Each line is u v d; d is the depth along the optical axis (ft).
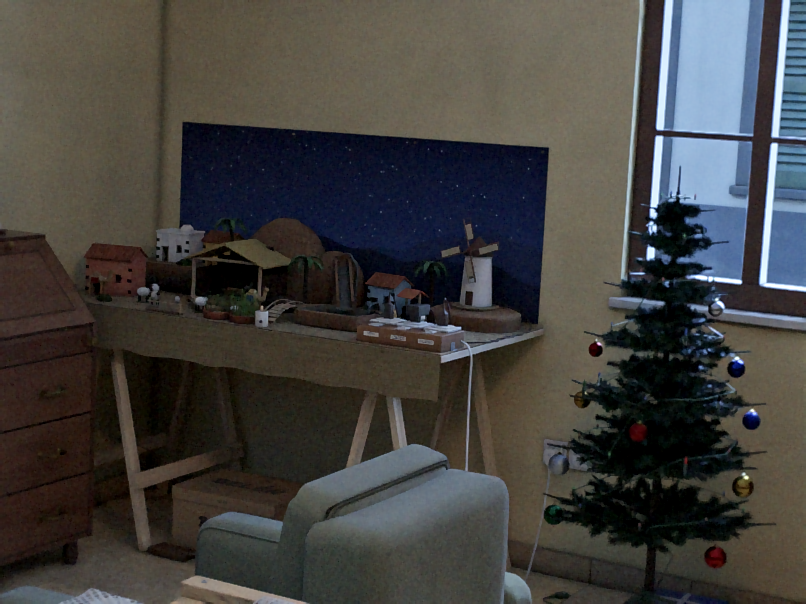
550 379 16.048
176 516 16.556
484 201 16.219
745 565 15.186
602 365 15.741
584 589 15.824
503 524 9.426
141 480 16.292
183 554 16.261
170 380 18.568
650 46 15.331
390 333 14.374
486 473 16.118
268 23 17.371
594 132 15.540
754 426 13.716
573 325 15.859
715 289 13.388
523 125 15.923
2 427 14.510
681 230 13.523
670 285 13.746
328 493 8.476
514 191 16.034
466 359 16.521
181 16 17.965
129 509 17.865
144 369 18.525
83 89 17.040
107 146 17.493
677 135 15.314
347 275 16.360
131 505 18.032
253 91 17.562
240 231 17.827
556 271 15.896
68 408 15.287
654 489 13.996
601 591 15.788
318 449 17.590
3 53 15.928
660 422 13.910
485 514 9.180
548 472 15.991
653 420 13.439
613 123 15.429
